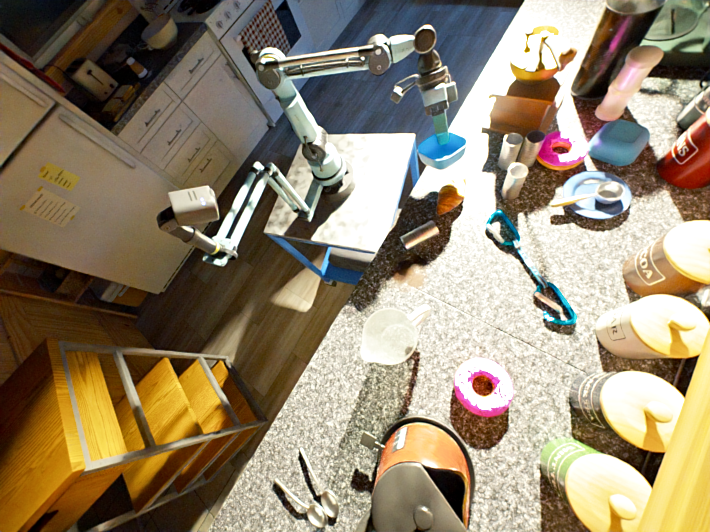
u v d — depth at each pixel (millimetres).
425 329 619
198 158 2042
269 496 595
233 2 1737
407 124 2015
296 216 1048
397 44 573
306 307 1743
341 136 1125
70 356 988
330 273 1526
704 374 169
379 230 914
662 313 402
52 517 750
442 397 560
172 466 1147
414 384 586
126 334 1954
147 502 1124
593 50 604
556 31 692
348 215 974
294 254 1259
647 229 547
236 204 654
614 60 593
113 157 1506
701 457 148
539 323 552
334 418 612
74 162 1382
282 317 1771
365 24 2642
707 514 139
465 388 524
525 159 655
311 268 1427
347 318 686
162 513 1558
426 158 646
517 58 600
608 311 521
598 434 463
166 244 1964
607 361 495
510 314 574
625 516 320
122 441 891
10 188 1236
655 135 605
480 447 510
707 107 532
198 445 1144
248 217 628
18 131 1185
